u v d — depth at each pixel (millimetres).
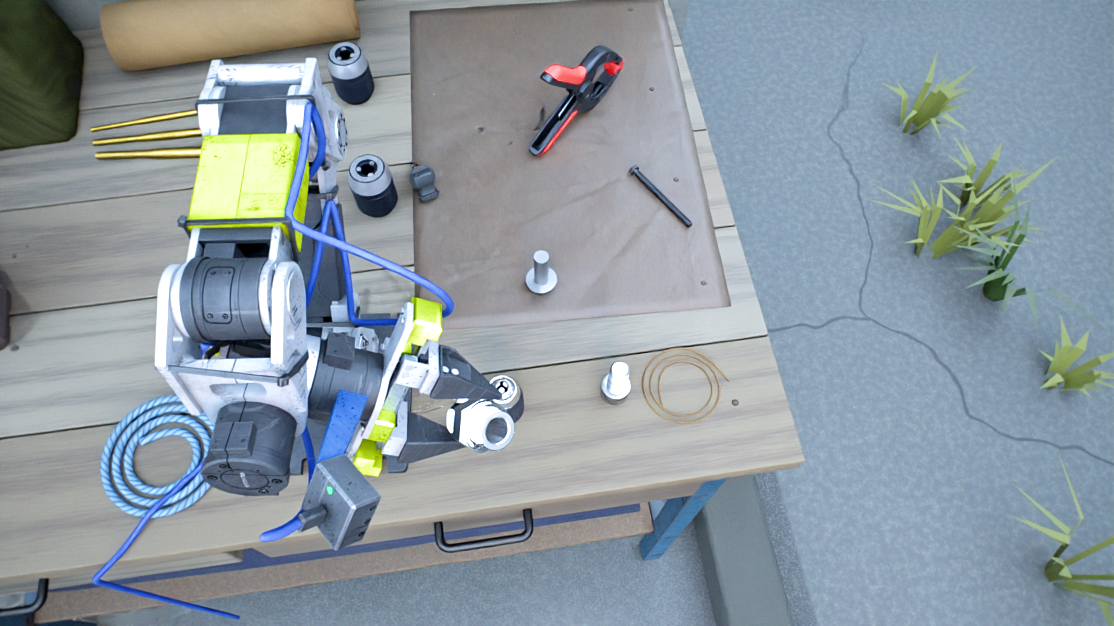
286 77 571
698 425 824
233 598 1494
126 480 791
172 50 983
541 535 1351
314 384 561
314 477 491
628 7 1092
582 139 989
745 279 903
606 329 872
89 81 1023
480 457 806
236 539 766
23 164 963
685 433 820
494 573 1522
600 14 1084
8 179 952
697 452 811
